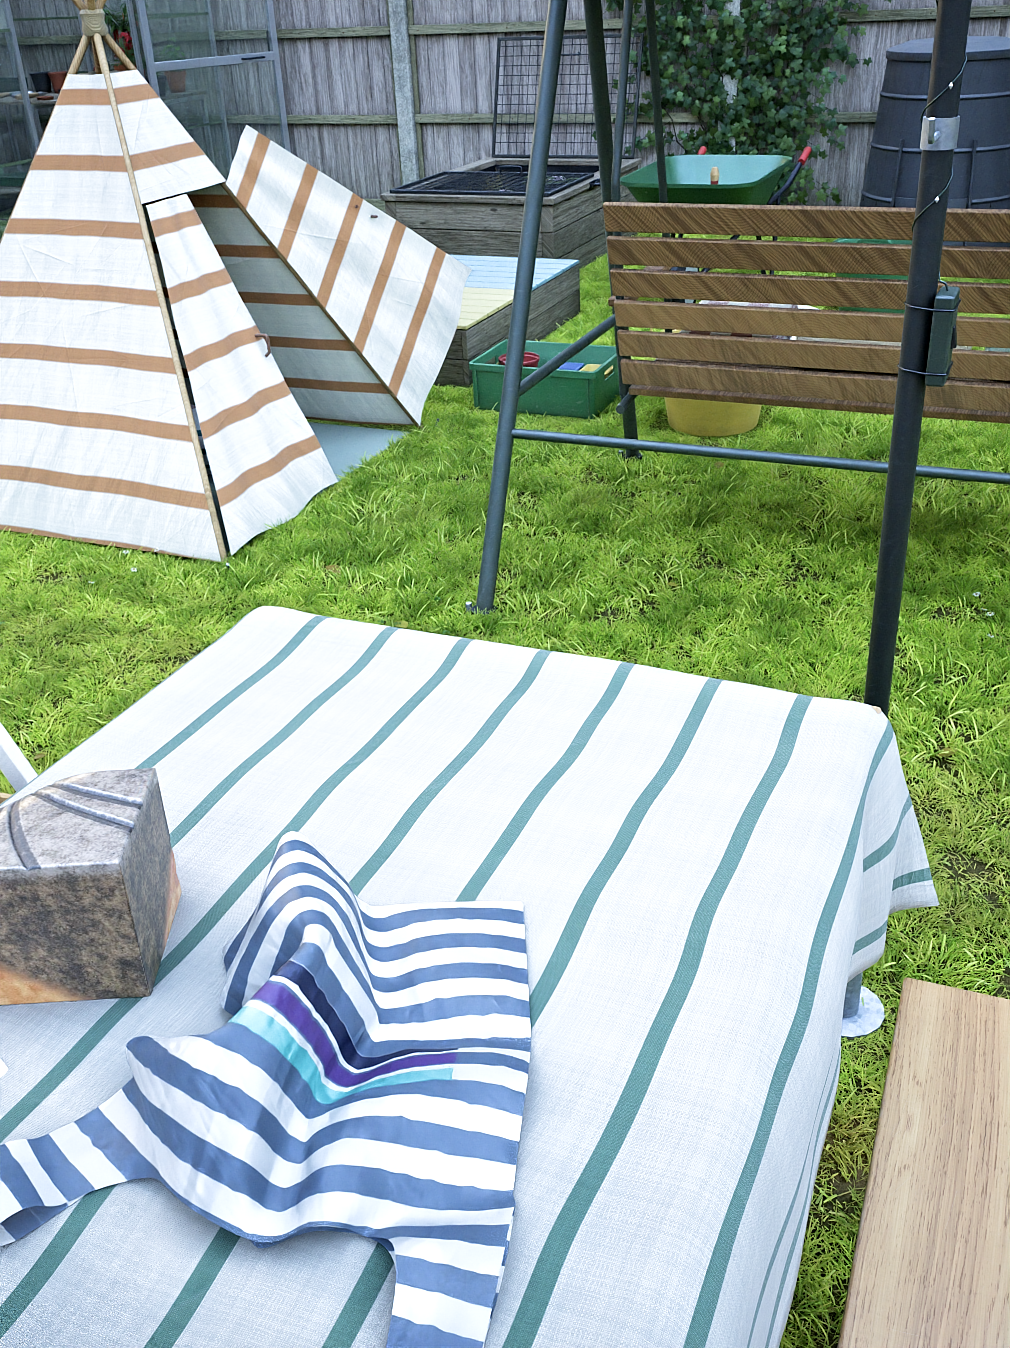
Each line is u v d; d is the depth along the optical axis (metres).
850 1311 1.009
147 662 3.016
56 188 3.620
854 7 6.501
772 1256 0.827
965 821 2.316
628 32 2.861
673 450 2.903
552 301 5.476
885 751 1.190
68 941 0.891
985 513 3.478
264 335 3.752
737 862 1.022
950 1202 1.092
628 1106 0.811
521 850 1.051
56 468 3.686
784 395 3.032
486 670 1.317
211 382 3.584
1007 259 2.613
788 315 2.880
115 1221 0.754
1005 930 2.061
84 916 0.881
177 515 3.522
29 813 0.916
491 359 4.990
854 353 2.887
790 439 4.159
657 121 3.157
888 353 2.857
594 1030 0.871
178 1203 0.763
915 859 1.295
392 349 4.274
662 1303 0.687
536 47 7.261
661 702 1.246
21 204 3.656
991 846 2.255
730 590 3.201
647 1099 0.814
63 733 2.720
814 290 2.815
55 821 0.905
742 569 3.318
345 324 4.160
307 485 3.832
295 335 4.268
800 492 3.698
